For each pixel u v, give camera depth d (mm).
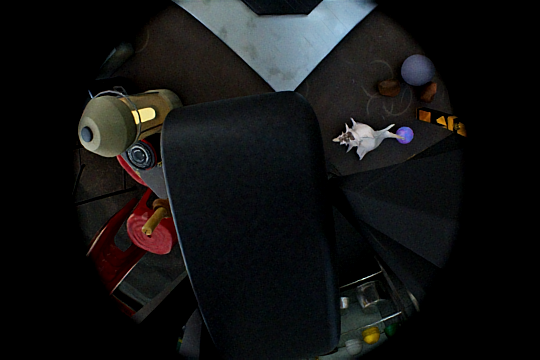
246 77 320
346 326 1624
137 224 862
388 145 382
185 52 297
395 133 369
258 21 265
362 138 329
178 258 1643
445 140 1123
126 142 195
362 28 280
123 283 1921
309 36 276
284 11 251
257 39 278
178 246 1564
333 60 307
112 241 1026
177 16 267
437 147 1149
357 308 1715
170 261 1667
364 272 1778
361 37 287
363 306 1444
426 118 321
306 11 251
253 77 321
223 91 331
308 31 272
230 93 333
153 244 930
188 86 325
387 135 341
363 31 282
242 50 285
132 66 301
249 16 261
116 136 182
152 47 289
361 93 333
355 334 1515
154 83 319
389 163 402
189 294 51
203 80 321
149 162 344
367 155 393
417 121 356
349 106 345
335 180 53
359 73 317
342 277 1803
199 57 302
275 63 295
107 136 173
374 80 321
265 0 243
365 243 1568
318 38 277
